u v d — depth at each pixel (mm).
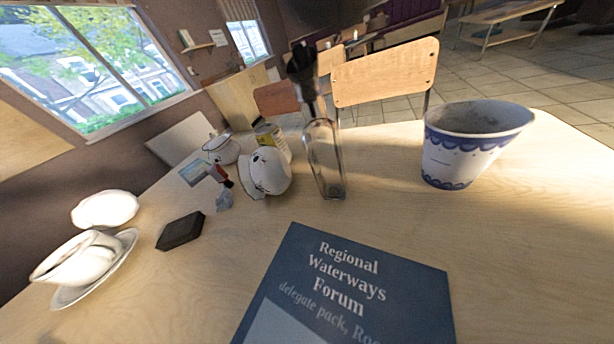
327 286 188
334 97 815
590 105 1058
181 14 2275
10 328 298
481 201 205
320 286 190
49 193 1323
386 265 185
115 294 280
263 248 255
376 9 4059
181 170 611
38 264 1275
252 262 243
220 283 234
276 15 4612
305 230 251
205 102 2587
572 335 119
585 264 142
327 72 1566
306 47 163
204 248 293
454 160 188
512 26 2596
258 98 1068
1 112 1147
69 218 1409
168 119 2110
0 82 1154
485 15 2056
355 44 1753
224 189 367
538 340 122
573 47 1613
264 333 174
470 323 138
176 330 207
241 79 2653
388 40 4087
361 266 192
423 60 629
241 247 269
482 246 172
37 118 1280
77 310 280
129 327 229
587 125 963
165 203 464
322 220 258
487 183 219
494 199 202
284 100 1008
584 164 199
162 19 2065
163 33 2073
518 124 166
